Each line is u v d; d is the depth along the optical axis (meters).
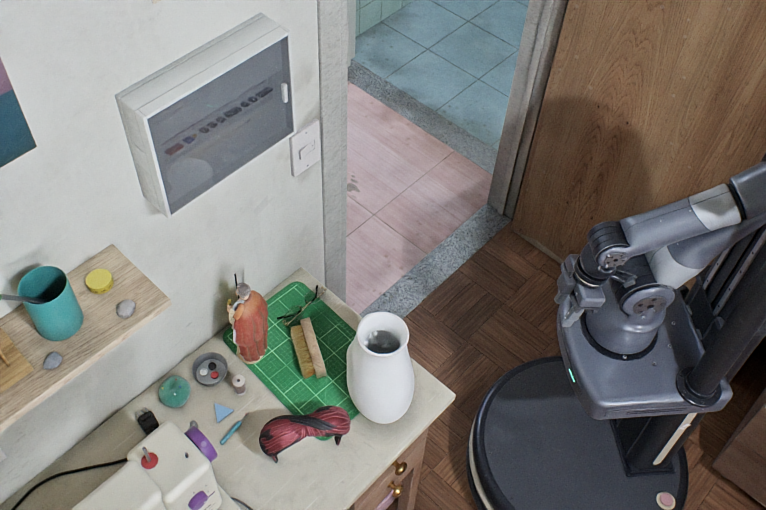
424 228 3.041
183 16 1.255
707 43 2.020
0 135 1.114
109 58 1.192
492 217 3.080
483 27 3.859
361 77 3.609
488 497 2.195
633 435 2.124
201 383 1.770
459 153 3.305
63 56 1.129
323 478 1.646
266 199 1.719
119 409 1.746
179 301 1.687
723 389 1.643
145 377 1.753
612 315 1.647
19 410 1.214
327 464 1.666
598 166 2.524
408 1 3.962
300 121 1.652
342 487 1.635
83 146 1.250
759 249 1.493
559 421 2.263
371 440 1.701
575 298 1.571
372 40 3.784
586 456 2.197
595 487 2.141
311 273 2.069
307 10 1.472
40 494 1.618
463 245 2.990
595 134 2.459
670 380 1.655
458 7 3.962
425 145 3.331
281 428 1.568
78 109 1.202
